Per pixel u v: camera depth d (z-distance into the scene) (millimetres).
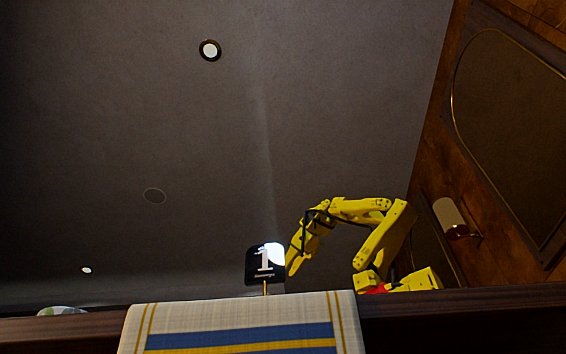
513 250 1407
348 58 1915
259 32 1806
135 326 355
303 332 339
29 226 3086
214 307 364
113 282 3717
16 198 2855
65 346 367
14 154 2561
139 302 3573
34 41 2029
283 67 1937
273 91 2032
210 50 2097
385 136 2273
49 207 2937
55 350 373
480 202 1624
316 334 337
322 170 2450
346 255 3132
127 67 2152
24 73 2155
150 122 2419
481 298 362
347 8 1743
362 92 2056
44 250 3317
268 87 2014
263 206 3016
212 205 2987
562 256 1154
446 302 361
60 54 2085
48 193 2830
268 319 350
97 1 1900
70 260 3435
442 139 1969
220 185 2835
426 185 2243
